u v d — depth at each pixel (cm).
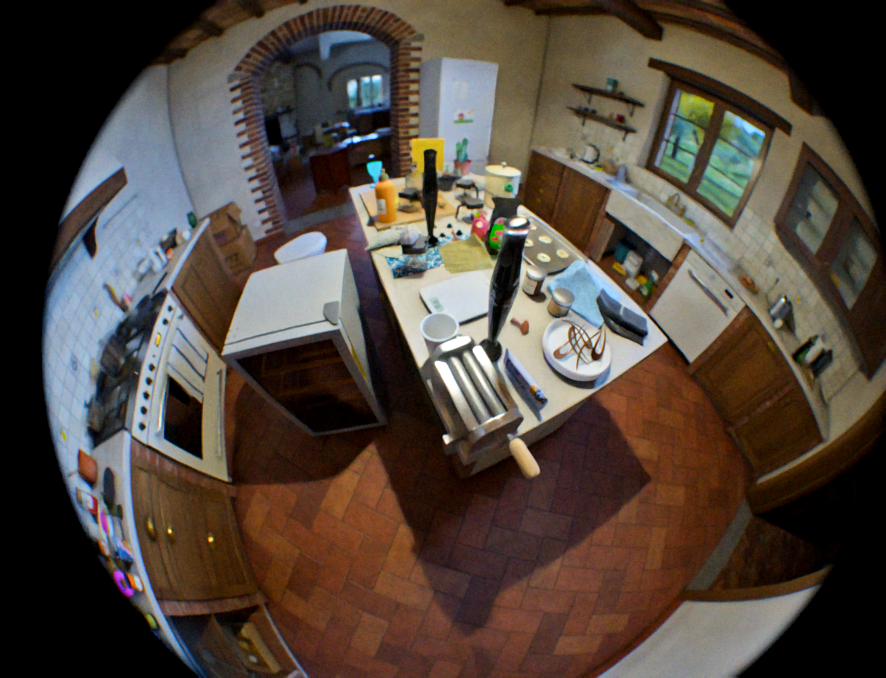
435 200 79.7
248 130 142.5
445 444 51.3
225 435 121.3
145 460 40.8
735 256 140.7
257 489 107.1
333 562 92.8
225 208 181.9
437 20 128.0
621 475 131.0
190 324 103.8
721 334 140.1
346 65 482.7
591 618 77.9
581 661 58.2
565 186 234.0
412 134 246.0
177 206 125.4
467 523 114.7
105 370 34.0
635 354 71.4
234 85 89.3
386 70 563.8
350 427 134.7
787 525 70.2
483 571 99.2
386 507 115.9
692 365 172.5
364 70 535.9
